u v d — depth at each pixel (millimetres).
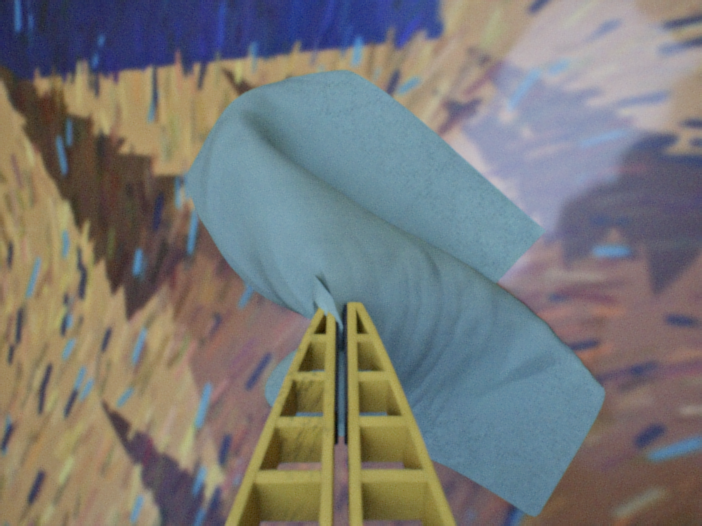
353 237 195
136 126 330
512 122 265
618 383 246
